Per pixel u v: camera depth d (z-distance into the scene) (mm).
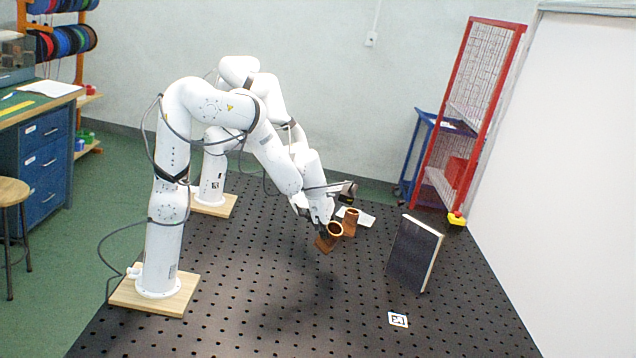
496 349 1504
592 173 1475
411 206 3744
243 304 1434
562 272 1517
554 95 1807
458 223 2285
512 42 2475
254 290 1510
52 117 2714
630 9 1427
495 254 2004
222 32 4250
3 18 3231
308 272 1674
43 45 3046
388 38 4248
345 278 1691
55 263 2609
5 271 2463
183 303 1354
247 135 1222
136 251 2879
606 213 1371
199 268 1554
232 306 1414
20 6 2914
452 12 4164
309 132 4558
